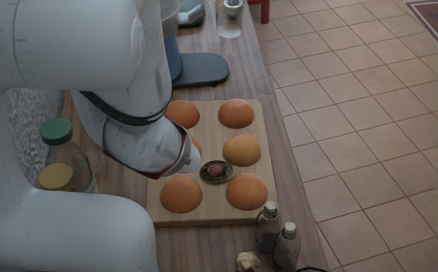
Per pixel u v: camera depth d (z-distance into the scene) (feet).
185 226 2.727
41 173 2.129
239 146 2.932
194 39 4.002
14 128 2.515
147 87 1.712
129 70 1.295
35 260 1.570
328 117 7.752
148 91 1.725
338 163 7.071
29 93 2.829
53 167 2.154
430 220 6.376
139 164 1.983
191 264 2.562
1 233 1.541
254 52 3.875
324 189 6.737
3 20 1.221
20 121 2.622
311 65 8.696
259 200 2.718
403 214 6.442
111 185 2.933
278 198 2.863
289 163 3.055
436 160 7.110
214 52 3.876
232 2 4.112
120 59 1.246
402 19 9.745
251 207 2.716
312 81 8.383
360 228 6.290
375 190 6.724
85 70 1.245
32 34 1.216
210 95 3.510
